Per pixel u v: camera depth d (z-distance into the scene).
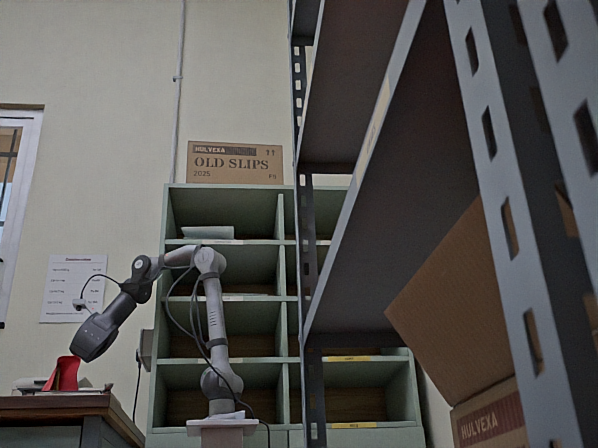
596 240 0.205
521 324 0.259
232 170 2.169
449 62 0.505
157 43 2.805
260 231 2.379
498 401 0.488
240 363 1.821
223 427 1.497
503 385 0.481
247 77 2.767
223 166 2.172
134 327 2.209
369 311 1.053
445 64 0.507
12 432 1.382
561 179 0.262
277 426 1.747
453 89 0.536
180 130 2.605
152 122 2.610
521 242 0.259
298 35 1.474
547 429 0.236
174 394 2.101
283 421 1.786
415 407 1.809
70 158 2.493
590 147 0.231
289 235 2.414
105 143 2.541
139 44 2.792
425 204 0.720
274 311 2.002
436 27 0.469
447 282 0.493
